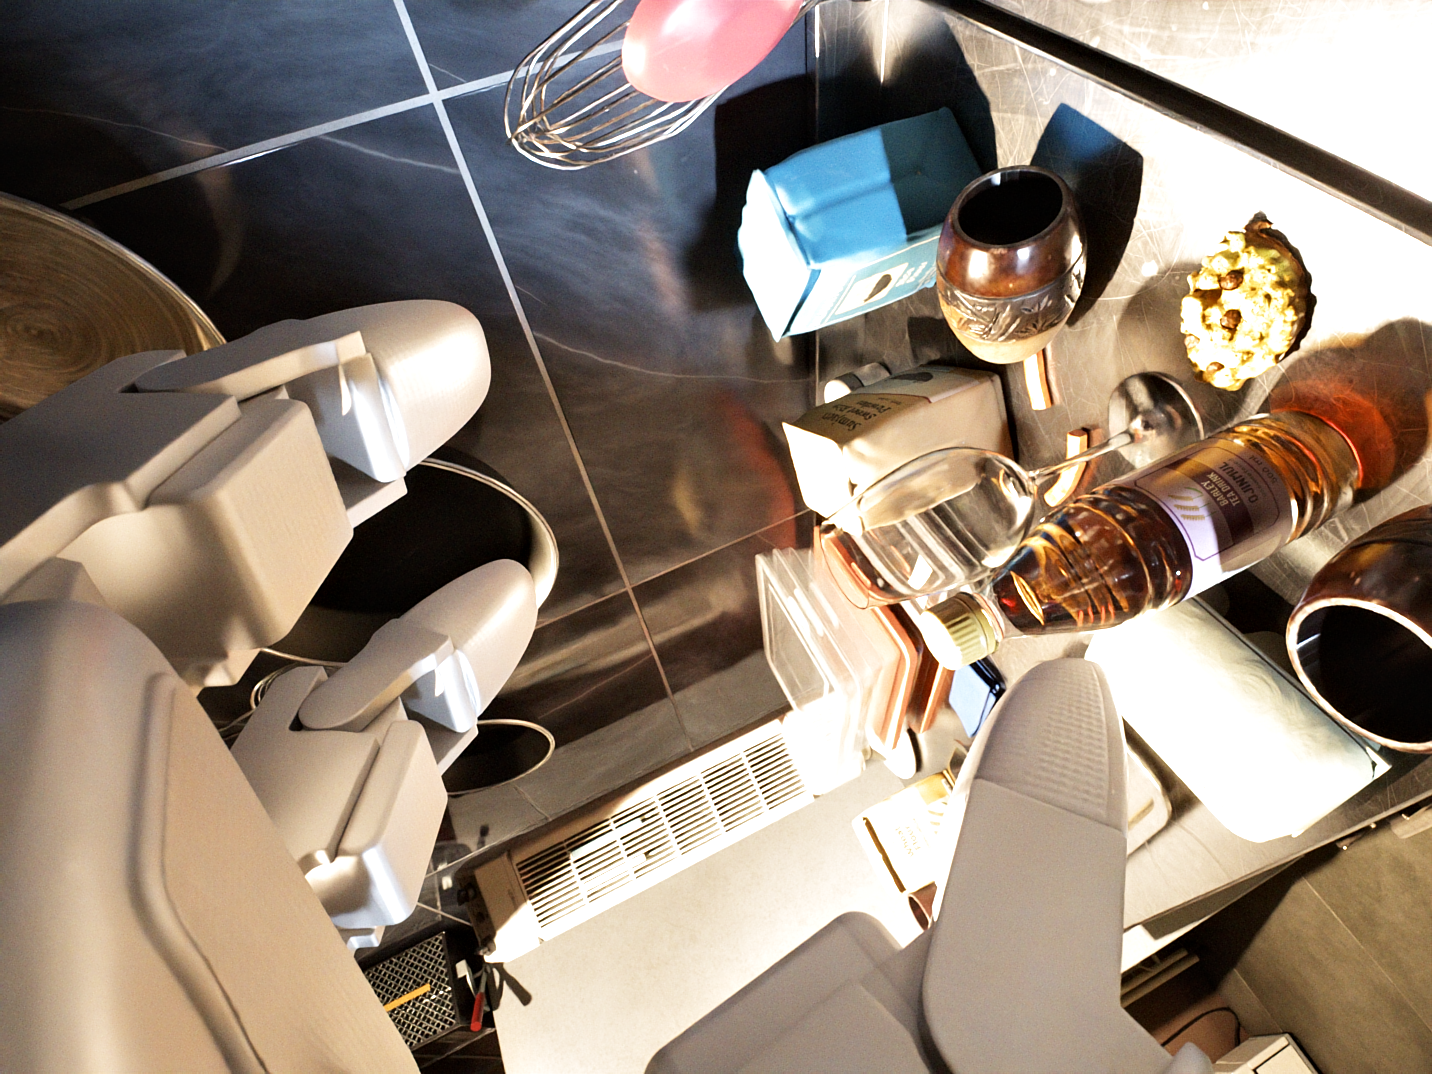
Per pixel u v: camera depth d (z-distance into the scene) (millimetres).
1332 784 361
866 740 1204
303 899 63
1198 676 405
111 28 376
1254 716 384
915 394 572
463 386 118
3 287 376
